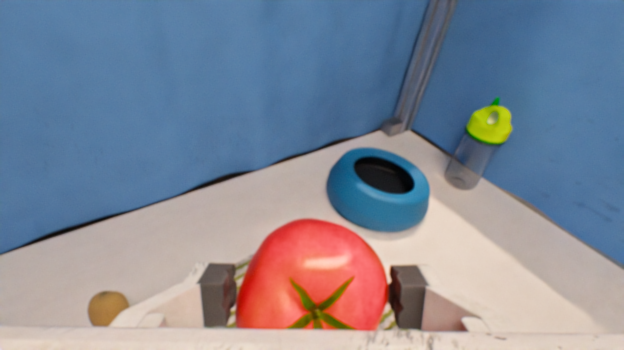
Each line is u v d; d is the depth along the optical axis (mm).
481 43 649
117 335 73
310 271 106
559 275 535
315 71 603
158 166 528
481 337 73
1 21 326
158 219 539
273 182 639
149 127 481
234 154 620
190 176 586
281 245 113
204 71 488
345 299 106
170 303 99
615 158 528
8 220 446
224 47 479
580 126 560
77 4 351
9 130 388
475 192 681
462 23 669
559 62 547
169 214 549
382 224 545
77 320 403
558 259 562
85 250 480
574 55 528
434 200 648
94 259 470
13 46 342
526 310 479
